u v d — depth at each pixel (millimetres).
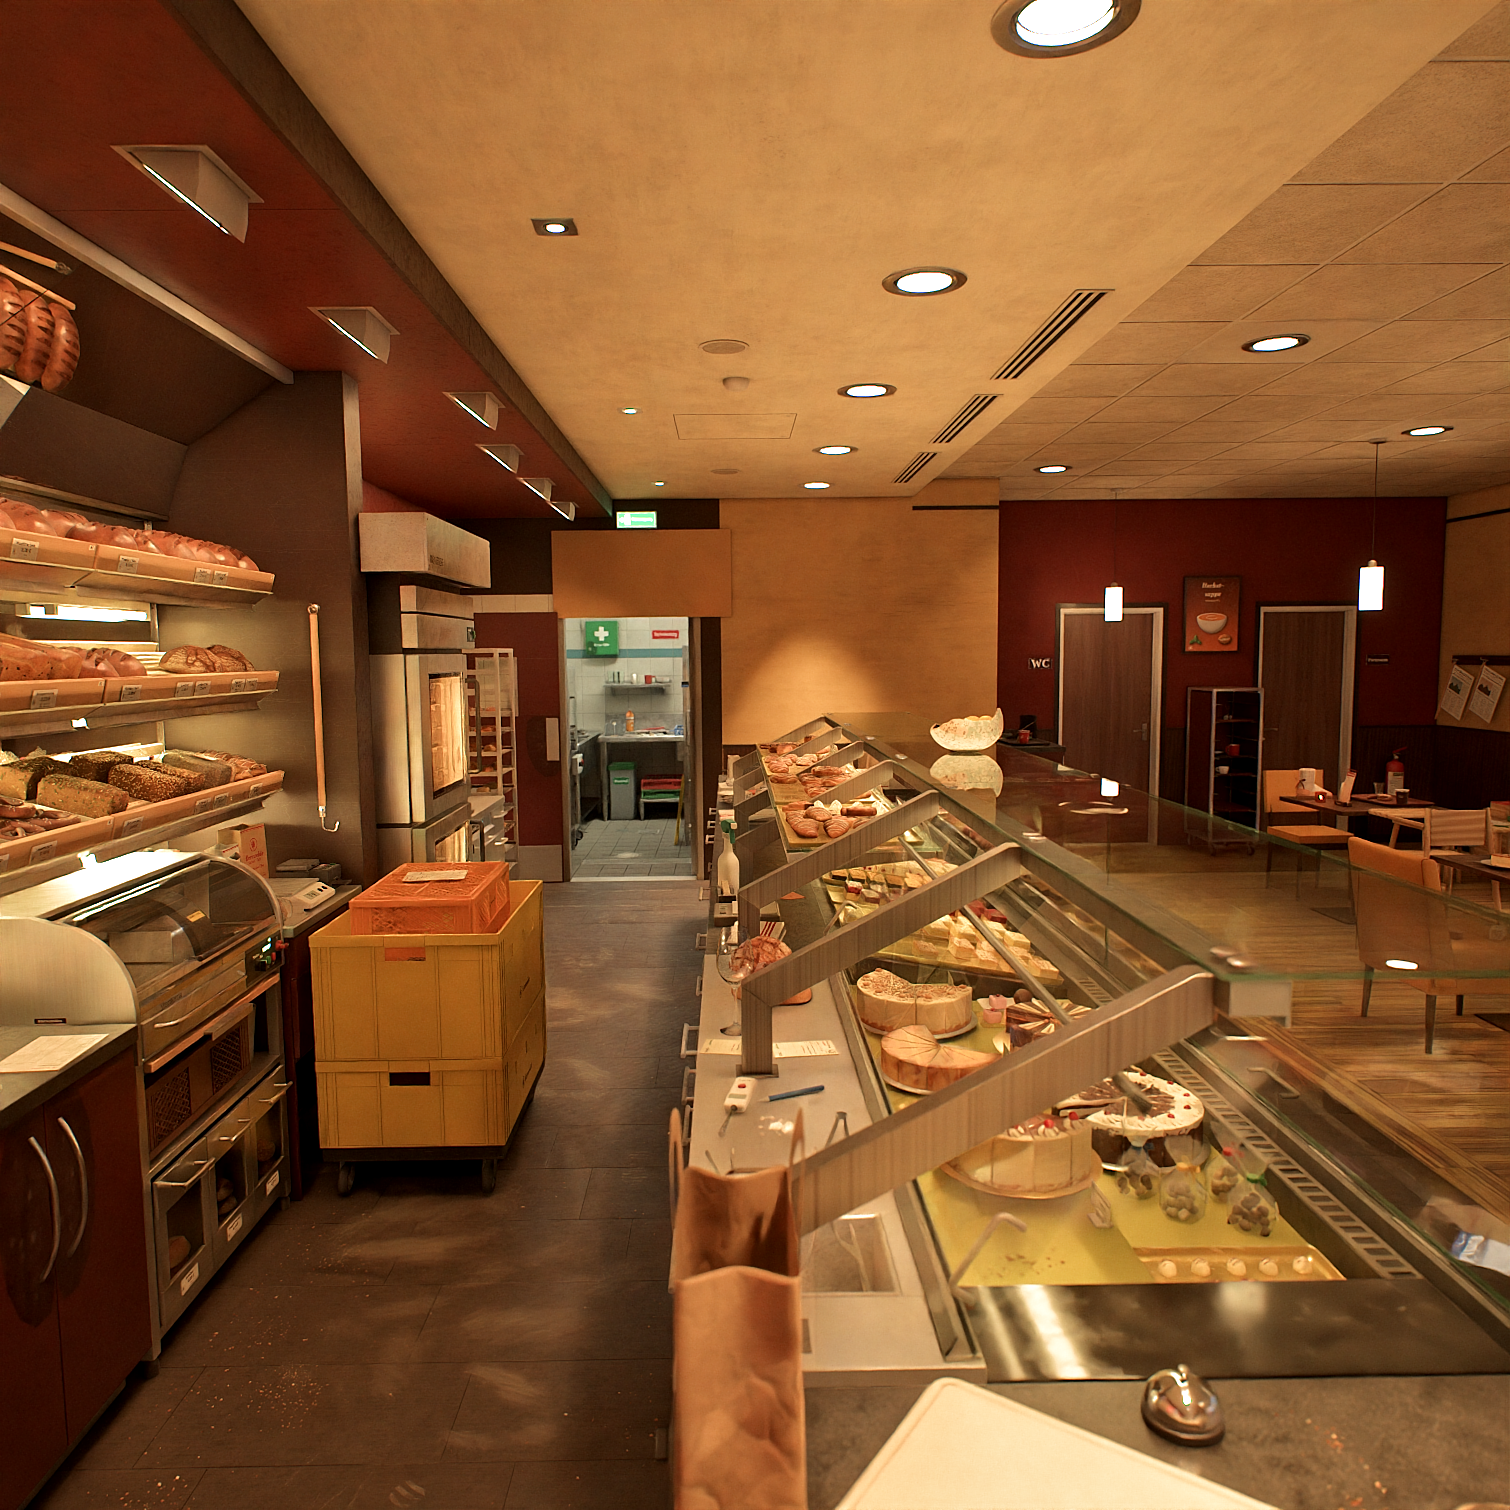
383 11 1914
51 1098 2208
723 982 2676
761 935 3016
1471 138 2715
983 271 3262
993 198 2735
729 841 3600
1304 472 7911
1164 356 4719
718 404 4977
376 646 4120
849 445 6004
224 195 2267
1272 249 3460
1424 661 9399
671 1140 1059
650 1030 4990
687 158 2495
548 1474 2296
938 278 3367
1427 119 2614
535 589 8067
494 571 8051
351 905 3446
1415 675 9409
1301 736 9556
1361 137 2703
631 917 7125
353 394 3947
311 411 3844
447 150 2443
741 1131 1843
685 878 8338
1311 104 2277
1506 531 8573
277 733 3947
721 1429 1004
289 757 3956
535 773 8104
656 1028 5015
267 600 3903
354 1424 2451
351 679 3933
